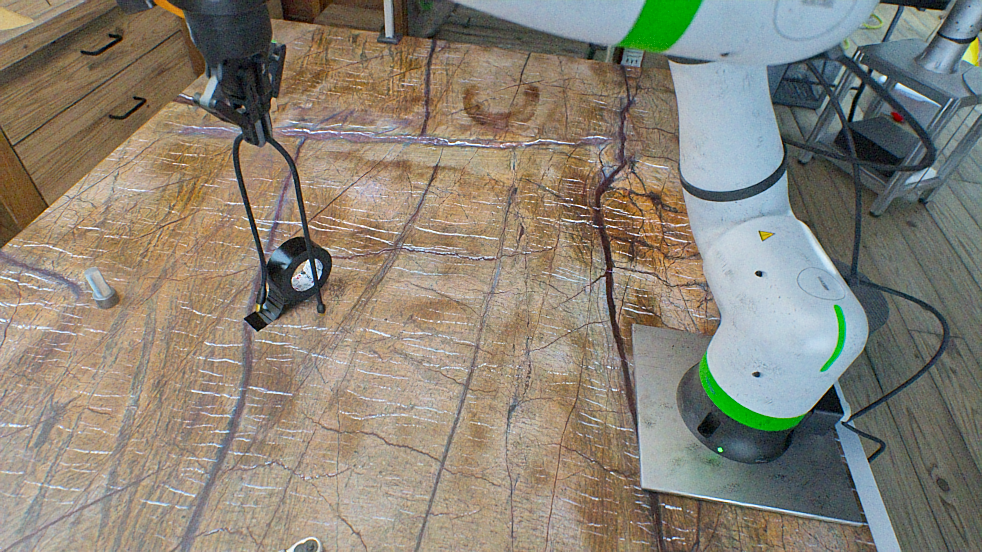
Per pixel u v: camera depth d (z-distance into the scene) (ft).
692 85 1.968
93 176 3.482
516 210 3.531
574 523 2.165
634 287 3.112
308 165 3.721
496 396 2.548
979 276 7.347
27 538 1.995
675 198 3.740
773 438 2.281
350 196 3.516
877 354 6.264
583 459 2.357
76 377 2.470
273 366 2.581
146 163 3.615
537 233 3.385
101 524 2.045
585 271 3.176
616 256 3.286
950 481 5.215
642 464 2.327
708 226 2.387
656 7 1.110
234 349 2.633
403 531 2.100
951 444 5.500
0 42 3.839
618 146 4.161
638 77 5.022
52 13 4.229
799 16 1.123
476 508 2.180
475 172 3.796
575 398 2.569
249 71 1.852
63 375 2.472
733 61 1.277
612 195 3.716
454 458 2.321
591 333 2.853
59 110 4.561
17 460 2.191
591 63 5.165
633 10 1.117
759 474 2.331
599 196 3.698
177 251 3.067
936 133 7.138
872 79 1.320
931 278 7.255
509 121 4.312
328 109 4.254
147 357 2.568
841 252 7.503
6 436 2.257
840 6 1.109
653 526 2.178
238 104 1.994
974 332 6.615
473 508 2.179
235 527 2.070
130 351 2.585
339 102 4.341
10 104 4.137
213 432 2.330
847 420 2.475
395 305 2.897
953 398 5.900
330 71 4.698
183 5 1.581
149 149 3.727
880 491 5.098
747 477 2.318
